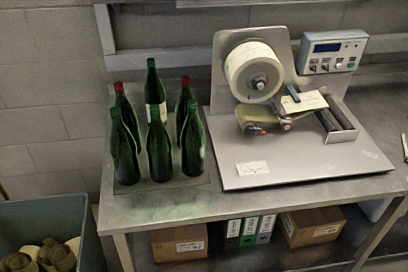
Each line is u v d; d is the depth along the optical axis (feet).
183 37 4.668
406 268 5.999
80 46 4.511
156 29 4.522
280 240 5.589
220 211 3.488
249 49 3.574
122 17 4.333
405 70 5.672
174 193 3.652
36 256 4.915
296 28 4.868
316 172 3.808
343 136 4.111
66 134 5.516
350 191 3.721
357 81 5.433
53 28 4.283
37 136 5.444
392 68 5.593
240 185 3.644
